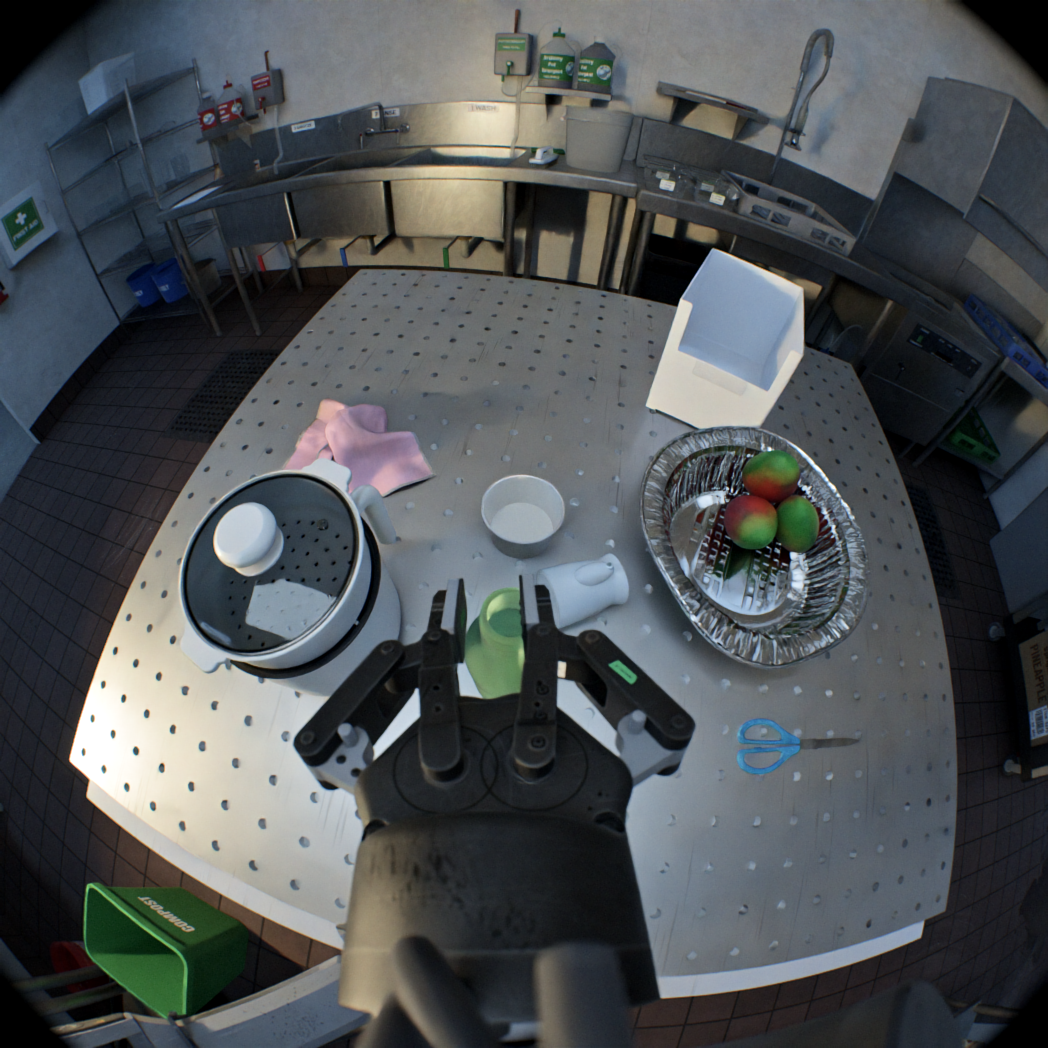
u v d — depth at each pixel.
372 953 0.054
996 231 0.685
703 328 0.765
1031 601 1.239
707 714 0.428
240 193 1.265
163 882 0.746
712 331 0.759
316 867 0.320
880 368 1.449
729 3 0.696
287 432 0.604
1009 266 1.075
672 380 0.604
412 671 0.159
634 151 1.445
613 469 0.594
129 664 0.397
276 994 0.133
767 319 0.676
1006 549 1.477
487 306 0.802
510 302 0.814
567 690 0.438
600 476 0.586
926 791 0.358
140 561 1.312
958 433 1.608
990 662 1.251
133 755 0.341
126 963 0.393
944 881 0.280
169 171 1.496
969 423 1.833
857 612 0.419
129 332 2.180
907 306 1.134
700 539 0.541
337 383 0.664
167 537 0.496
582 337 0.759
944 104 0.548
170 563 0.477
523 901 0.062
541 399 0.660
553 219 1.862
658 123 1.298
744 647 0.395
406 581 0.491
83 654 1.081
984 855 0.782
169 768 0.344
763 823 0.362
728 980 0.266
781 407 0.708
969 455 1.655
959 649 1.292
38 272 1.172
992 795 0.921
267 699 0.406
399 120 1.414
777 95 1.020
